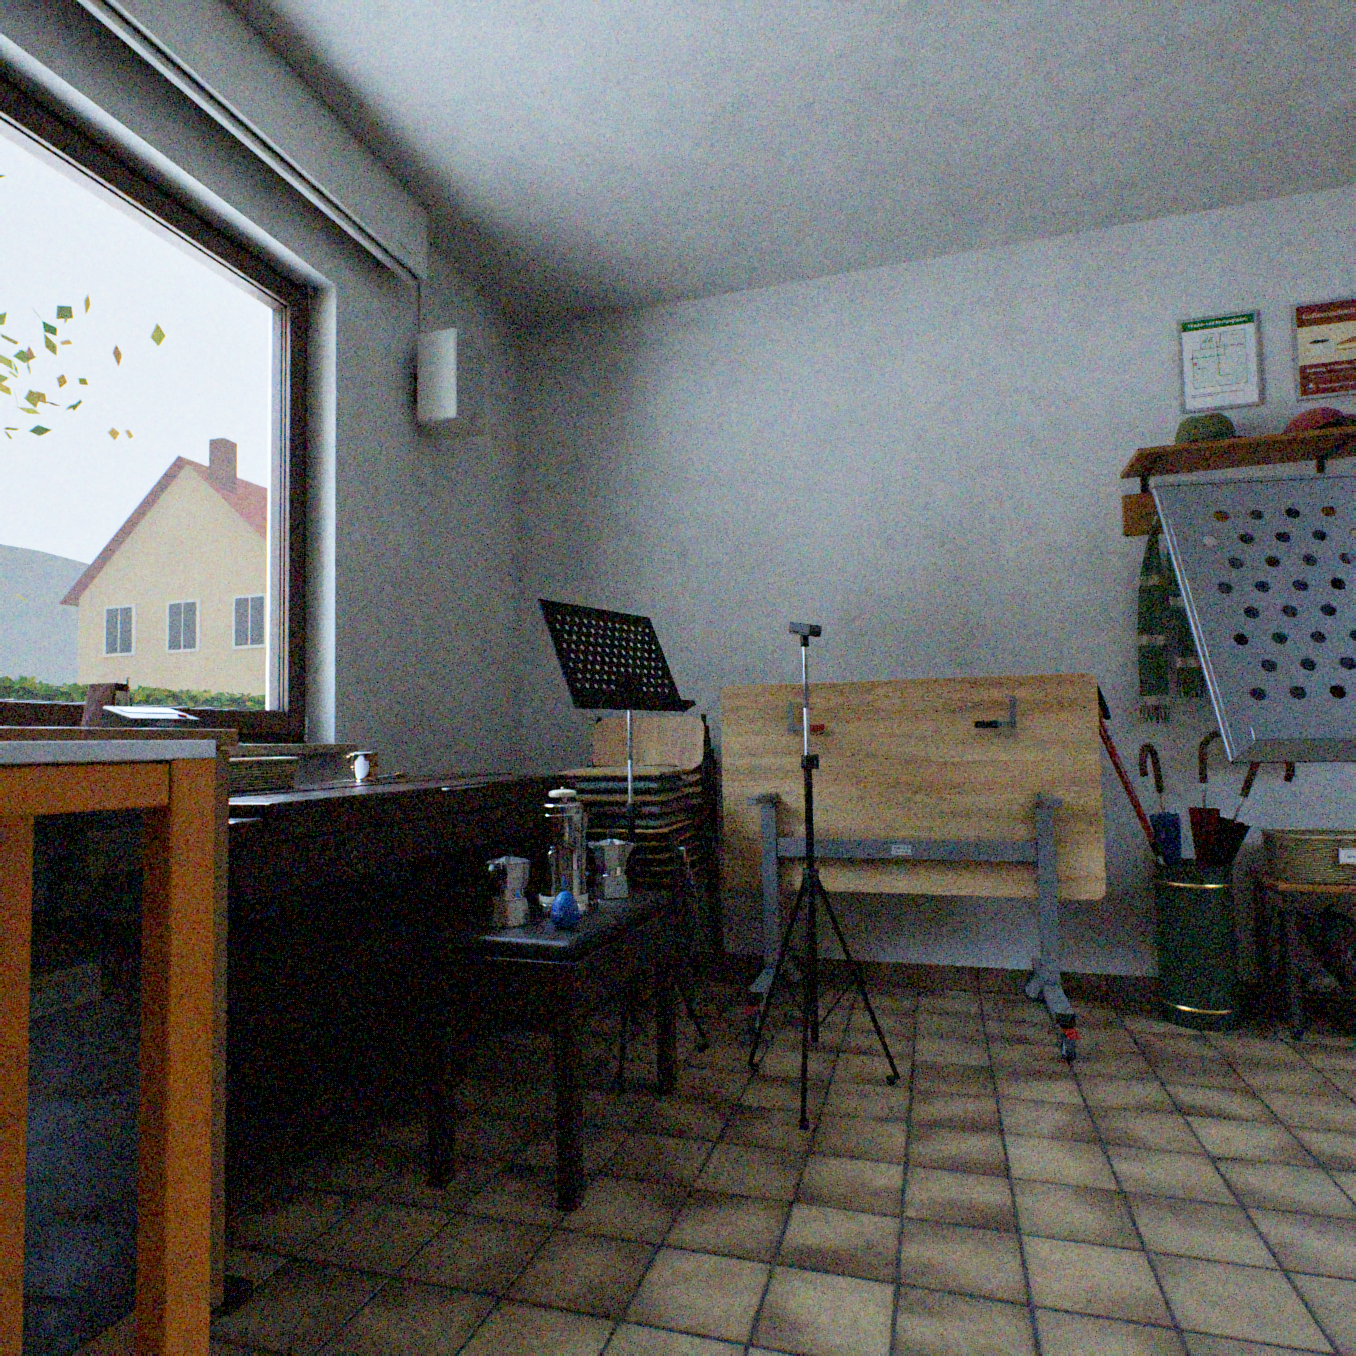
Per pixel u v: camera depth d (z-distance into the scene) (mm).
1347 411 2747
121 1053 1202
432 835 1923
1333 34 2171
